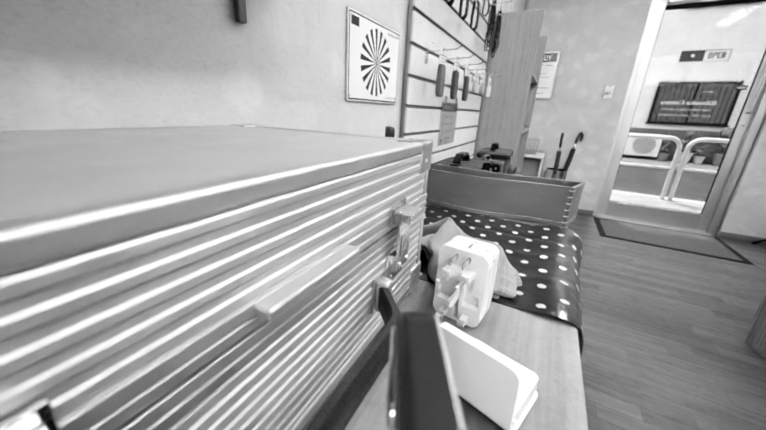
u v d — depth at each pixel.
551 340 0.297
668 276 2.102
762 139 2.585
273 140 0.274
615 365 1.323
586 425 0.218
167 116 0.444
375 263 0.254
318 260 0.182
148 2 0.400
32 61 0.324
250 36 0.535
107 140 0.228
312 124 0.713
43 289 0.078
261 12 0.545
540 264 0.438
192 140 0.250
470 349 0.198
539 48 2.534
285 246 0.155
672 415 1.112
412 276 0.346
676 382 1.253
